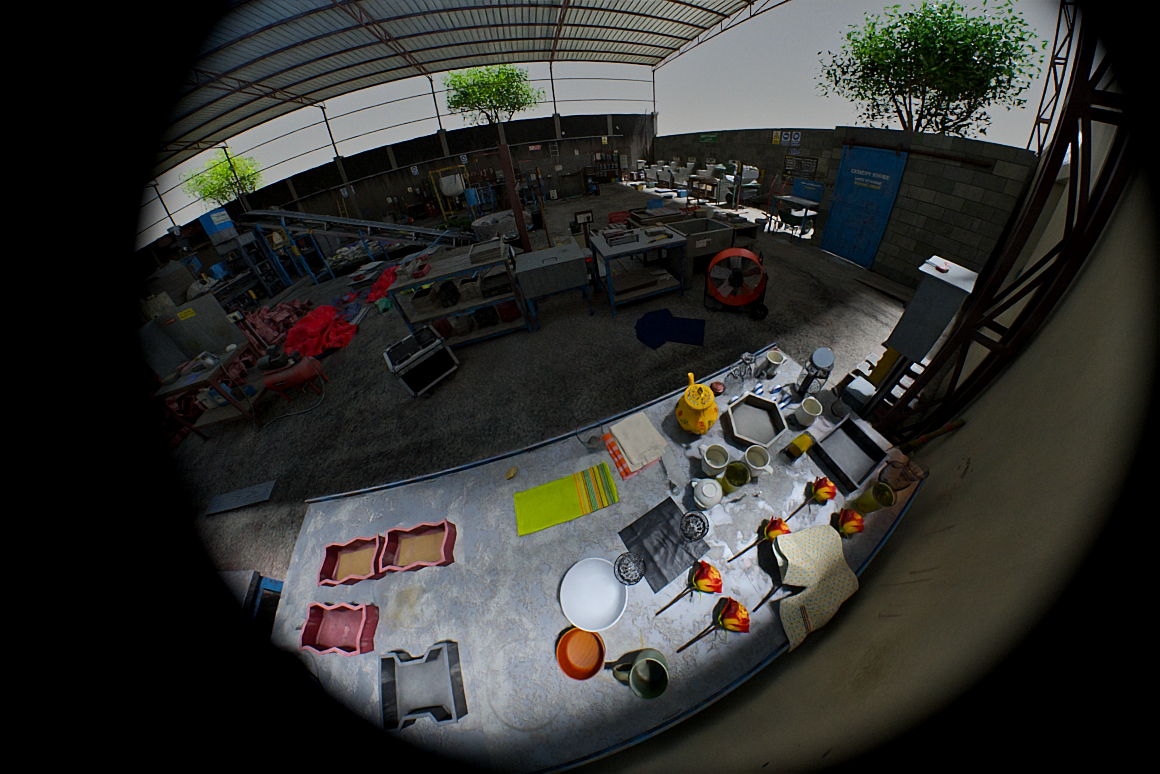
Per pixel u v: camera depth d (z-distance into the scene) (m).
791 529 0.576
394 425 1.559
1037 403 0.325
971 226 2.147
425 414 1.695
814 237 4.615
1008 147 1.498
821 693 0.169
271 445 1.078
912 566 0.330
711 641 0.359
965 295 0.530
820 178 5.855
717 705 0.253
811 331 2.498
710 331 2.601
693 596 0.457
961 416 0.777
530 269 2.320
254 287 3.139
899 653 0.155
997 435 0.422
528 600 0.433
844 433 0.817
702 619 0.406
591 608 0.428
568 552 0.557
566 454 0.837
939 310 0.613
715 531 0.604
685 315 2.859
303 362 1.532
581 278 2.627
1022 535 0.151
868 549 0.472
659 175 11.268
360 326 2.744
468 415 1.736
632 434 0.887
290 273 4.858
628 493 0.720
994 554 0.173
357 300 3.430
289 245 4.539
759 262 2.511
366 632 0.235
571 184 10.338
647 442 0.864
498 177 11.283
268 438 1.116
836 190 3.872
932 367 0.925
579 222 2.738
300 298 3.636
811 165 5.948
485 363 2.249
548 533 0.599
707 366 2.191
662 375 2.127
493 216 7.271
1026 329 0.533
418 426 1.590
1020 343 0.556
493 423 1.696
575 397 1.941
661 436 0.891
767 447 0.772
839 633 0.298
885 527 0.508
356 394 1.759
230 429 1.006
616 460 0.811
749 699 0.235
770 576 0.476
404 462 1.318
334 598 0.277
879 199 3.229
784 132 6.488
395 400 1.773
